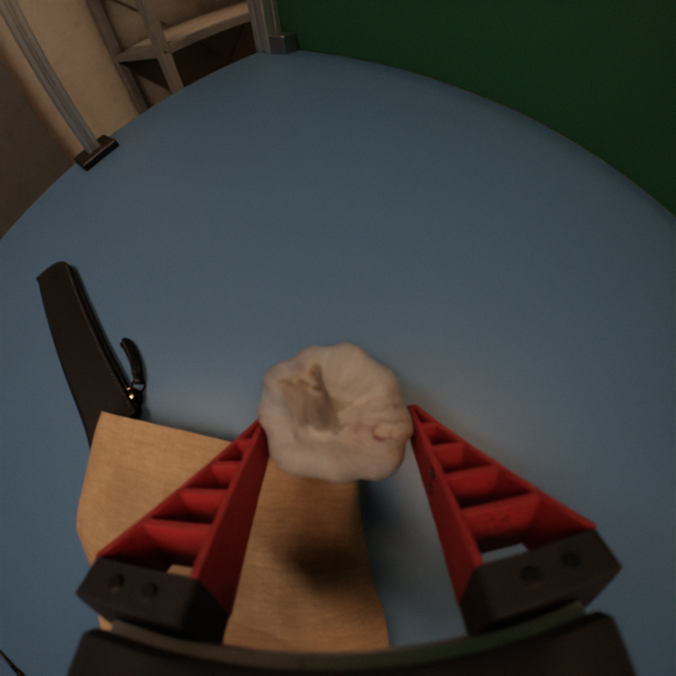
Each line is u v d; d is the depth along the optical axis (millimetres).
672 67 117
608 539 126
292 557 117
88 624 112
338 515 127
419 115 290
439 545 138
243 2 692
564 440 155
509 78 273
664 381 162
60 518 142
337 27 339
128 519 116
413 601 126
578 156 269
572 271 202
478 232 217
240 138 282
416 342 184
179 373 182
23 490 147
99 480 129
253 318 195
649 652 77
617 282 197
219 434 166
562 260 206
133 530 62
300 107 304
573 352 176
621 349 175
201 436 140
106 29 458
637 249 212
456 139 270
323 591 110
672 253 212
